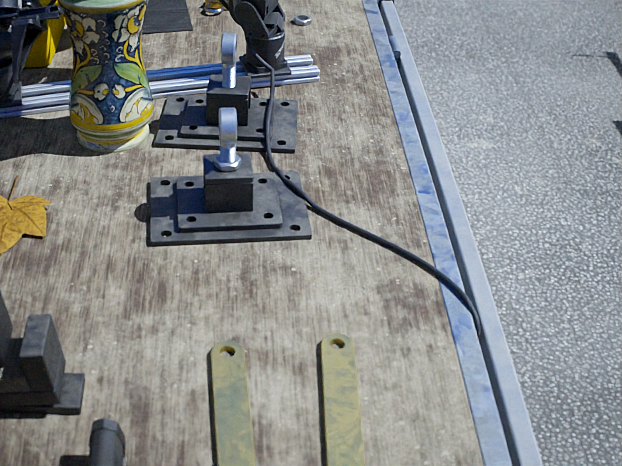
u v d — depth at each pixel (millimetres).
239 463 874
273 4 1417
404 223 1201
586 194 2338
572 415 1736
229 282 1096
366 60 1559
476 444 912
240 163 1165
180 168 1280
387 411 945
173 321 1039
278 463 886
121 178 1256
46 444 887
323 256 1141
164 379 968
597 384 1803
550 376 1820
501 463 893
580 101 2735
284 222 1179
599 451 1663
